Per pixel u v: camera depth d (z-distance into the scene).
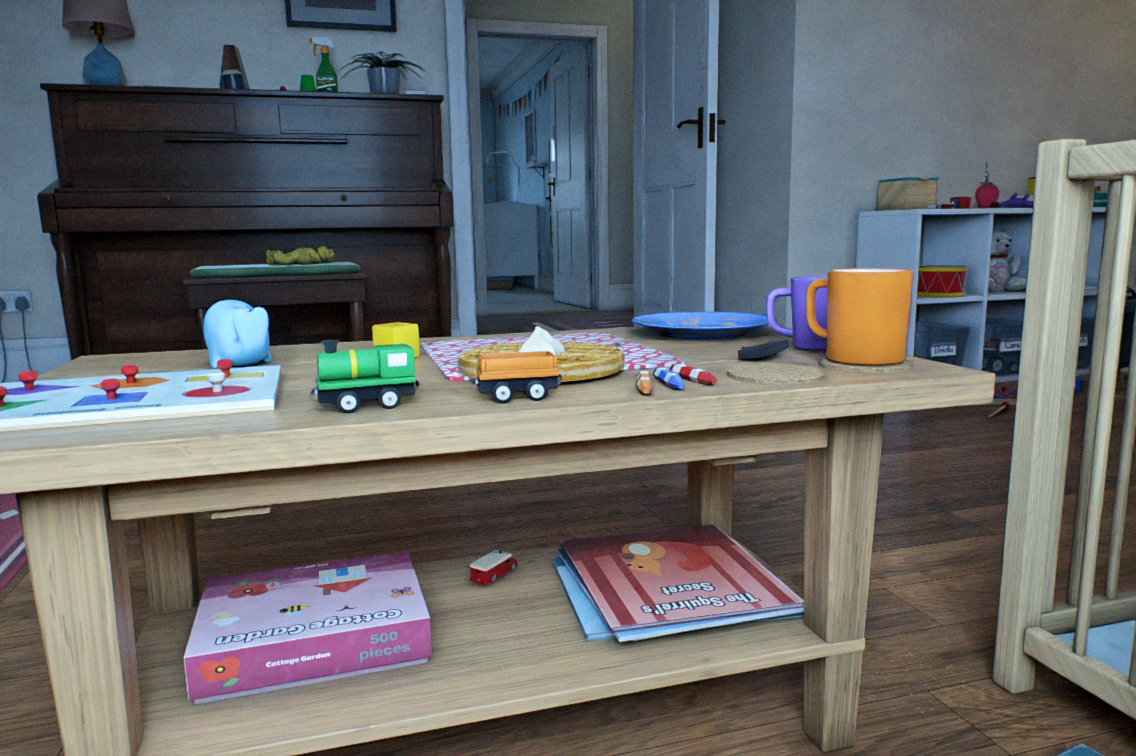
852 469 0.840
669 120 3.429
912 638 1.156
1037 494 0.964
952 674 1.061
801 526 1.600
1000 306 3.275
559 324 5.200
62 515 0.634
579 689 0.798
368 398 0.666
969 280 3.006
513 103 9.251
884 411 0.752
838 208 3.126
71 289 2.796
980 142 3.257
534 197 8.582
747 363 0.868
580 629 0.917
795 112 3.006
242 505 0.682
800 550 1.480
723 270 3.628
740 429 0.806
